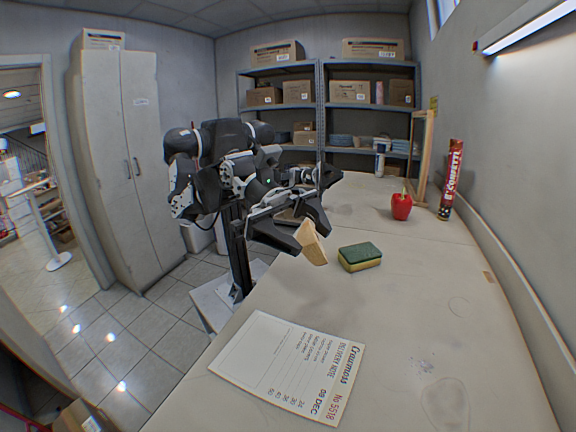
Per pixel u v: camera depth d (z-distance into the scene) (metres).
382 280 0.448
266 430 0.193
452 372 0.222
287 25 1.913
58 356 0.827
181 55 1.902
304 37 1.927
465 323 0.298
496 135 0.432
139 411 0.706
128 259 1.390
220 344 0.323
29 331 0.671
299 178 0.778
